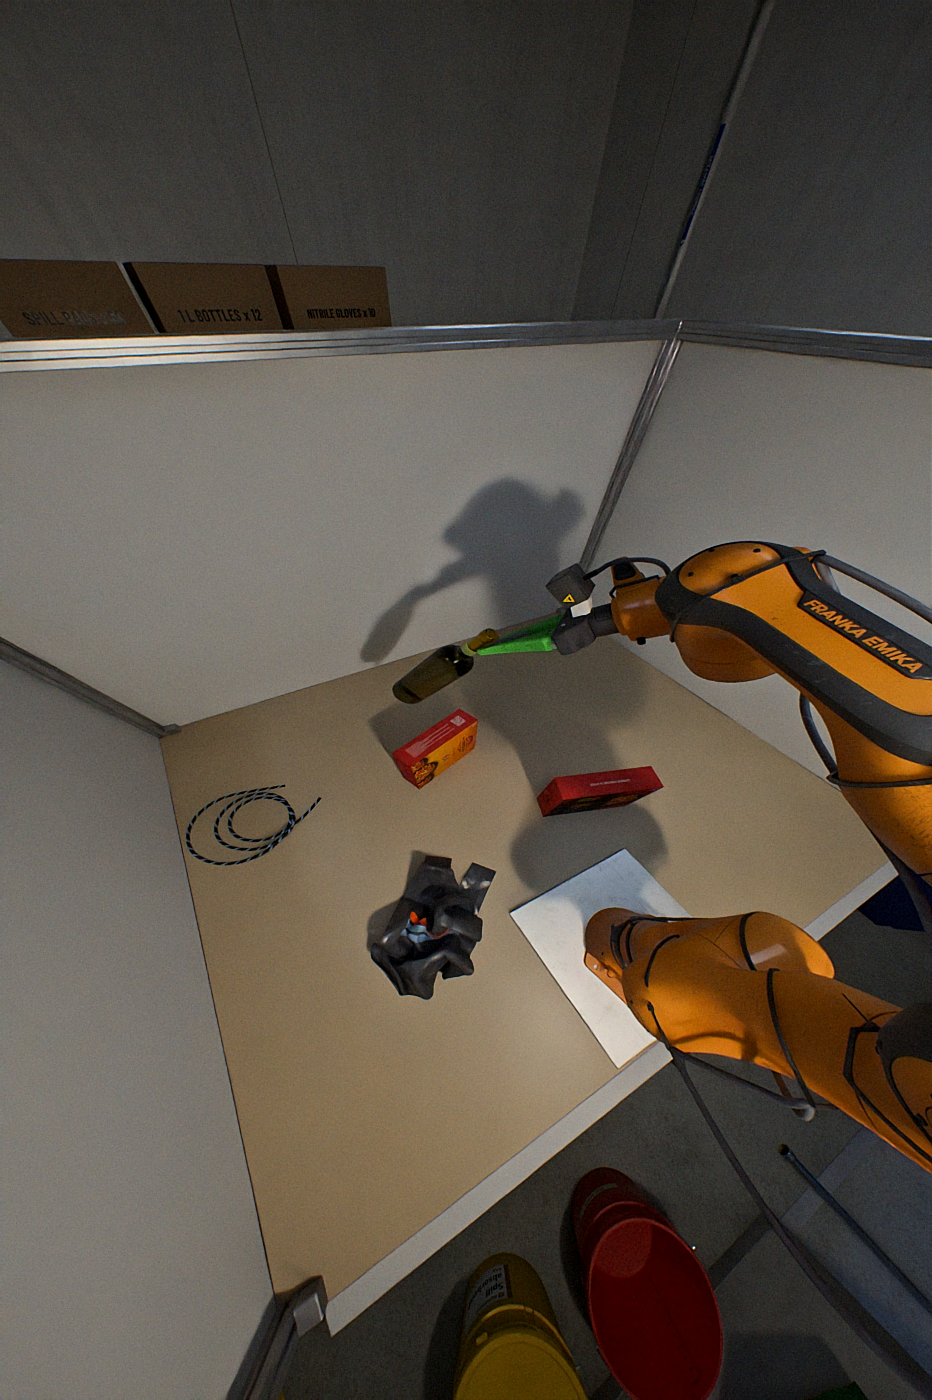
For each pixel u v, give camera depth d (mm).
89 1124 414
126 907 626
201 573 746
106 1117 432
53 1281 328
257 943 739
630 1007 433
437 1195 538
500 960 724
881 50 812
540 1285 919
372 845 868
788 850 869
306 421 612
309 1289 482
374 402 631
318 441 643
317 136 1015
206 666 949
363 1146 568
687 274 1252
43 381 463
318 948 734
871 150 879
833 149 918
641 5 1042
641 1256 971
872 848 873
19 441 496
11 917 463
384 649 1207
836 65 861
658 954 456
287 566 814
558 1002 683
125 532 633
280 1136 574
